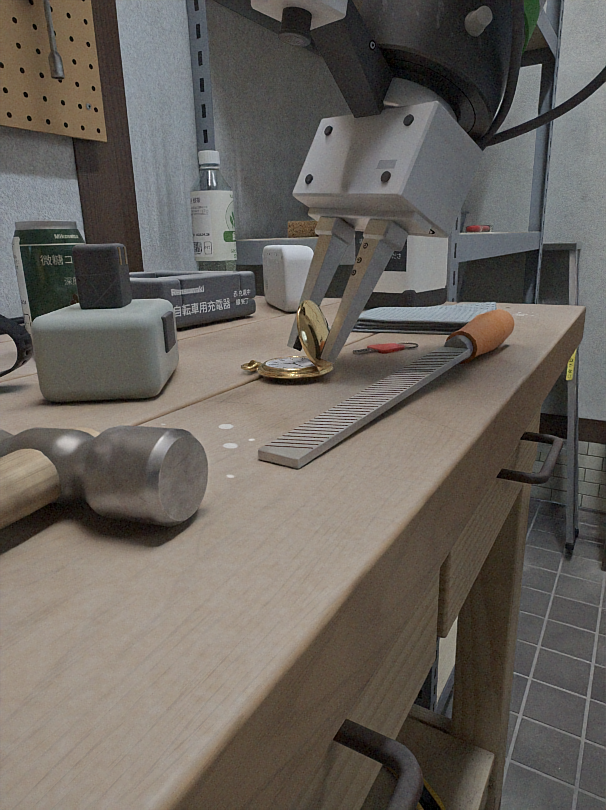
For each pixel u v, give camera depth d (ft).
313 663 0.423
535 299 4.707
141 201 2.804
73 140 2.427
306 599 0.451
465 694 2.606
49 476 0.568
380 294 2.136
